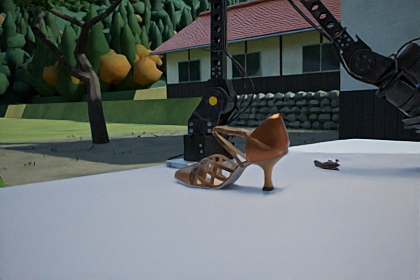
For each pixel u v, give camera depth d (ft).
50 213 1.990
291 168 3.194
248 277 1.211
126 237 1.603
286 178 2.778
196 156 3.293
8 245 1.538
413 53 2.694
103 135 32.597
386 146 4.583
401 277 1.189
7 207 2.129
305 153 4.110
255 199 2.190
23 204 2.188
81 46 31.893
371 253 1.381
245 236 1.585
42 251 1.466
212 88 3.225
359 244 1.470
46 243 1.552
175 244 1.510
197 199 2.218
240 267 1.286
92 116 32.038
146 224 1.772
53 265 1.334
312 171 3.036
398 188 2.389
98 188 2.573
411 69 2.709
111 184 2.695
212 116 3.217
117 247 1.491
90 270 1.287
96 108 32.033
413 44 2.690
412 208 1.942
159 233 1.644
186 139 3.373
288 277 1.205
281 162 3.526
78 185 2.685
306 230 1.643
